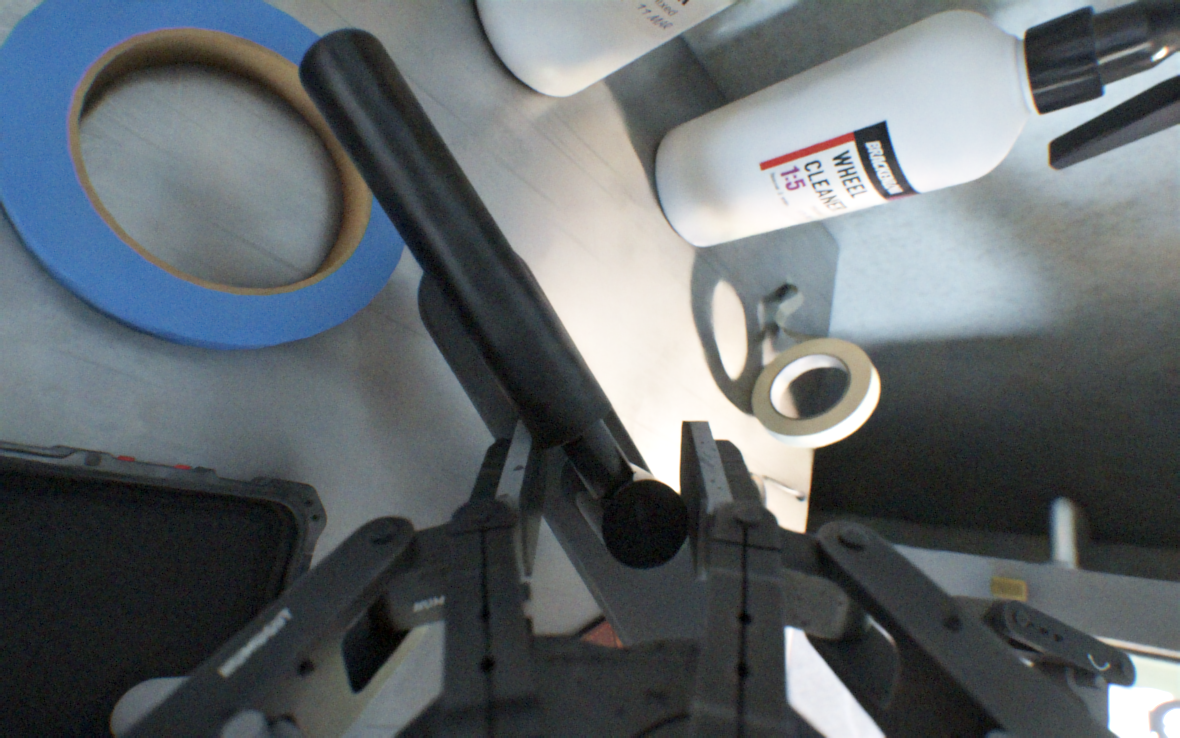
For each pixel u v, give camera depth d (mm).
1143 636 359
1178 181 369
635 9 219
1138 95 241
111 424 157
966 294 527
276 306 171
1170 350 524
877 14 324
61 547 145
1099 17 217
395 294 217
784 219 307
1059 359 582
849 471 1096
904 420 816
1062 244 443
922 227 465
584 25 231
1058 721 78
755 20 345
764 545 110
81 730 145
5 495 139
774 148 281
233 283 180
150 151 168
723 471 134
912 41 242
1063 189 397
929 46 235
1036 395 658
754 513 116
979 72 228
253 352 182
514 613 90
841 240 504
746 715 74
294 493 174
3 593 138
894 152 251
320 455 193
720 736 69
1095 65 215
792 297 438
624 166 316
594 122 302
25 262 148
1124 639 364
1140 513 904
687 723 80
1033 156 380
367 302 190
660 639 93
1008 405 697
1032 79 227
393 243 199
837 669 110
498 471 143
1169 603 358
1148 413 631
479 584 95
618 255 306
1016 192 410
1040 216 424
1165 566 1015
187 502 164
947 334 593
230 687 85
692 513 138
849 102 255
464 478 230
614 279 302
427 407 222
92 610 148
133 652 153
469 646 84
